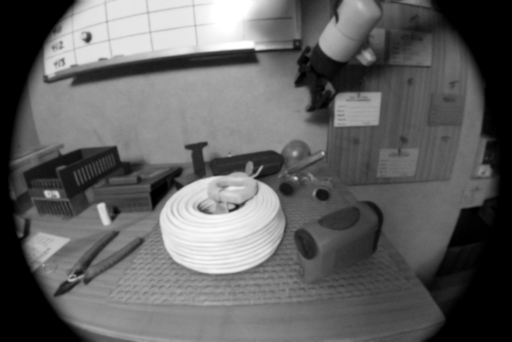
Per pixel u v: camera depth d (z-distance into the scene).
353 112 0.582
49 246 0.291
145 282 0.237
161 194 0.457
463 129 0.609
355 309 0.192
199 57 0.566
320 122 0.621
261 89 0.592
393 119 0.590
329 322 0.183
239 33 0.530
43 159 0.461
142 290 0.226
